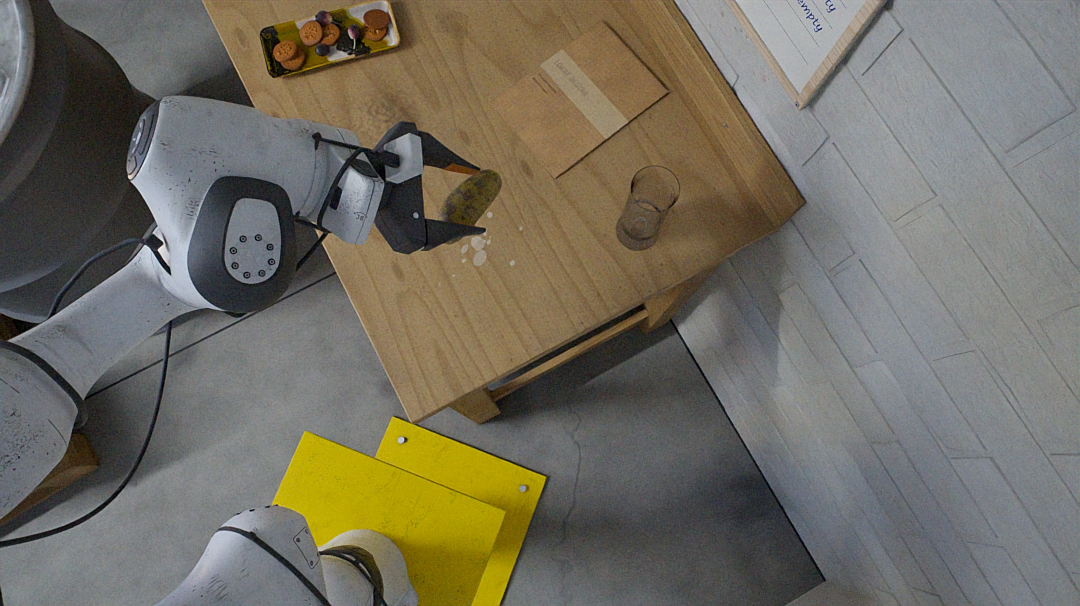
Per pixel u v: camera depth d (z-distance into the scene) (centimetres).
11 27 118.9
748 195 108.5
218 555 66.8
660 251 106.5
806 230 103.0
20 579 179.1
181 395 189.3
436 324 104.0
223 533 68.6
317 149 60.8
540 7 115.5
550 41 114.1
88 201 136.5
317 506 105.0
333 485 105.7
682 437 187.1
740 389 167.6
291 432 187.2
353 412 188.4
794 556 180.7
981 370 81.8
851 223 91.6
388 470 106.2
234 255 55.6
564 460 185.8
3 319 182.1
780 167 99.8
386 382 190.1
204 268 54.9
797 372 131.6
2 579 179.1
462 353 103.1
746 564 180.2
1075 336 66.6
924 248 80.5
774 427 158.8
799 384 133.3
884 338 97.8
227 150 55.8
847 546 153.2
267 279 57.7
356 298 104.8
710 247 106.6
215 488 184.1
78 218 136.5
